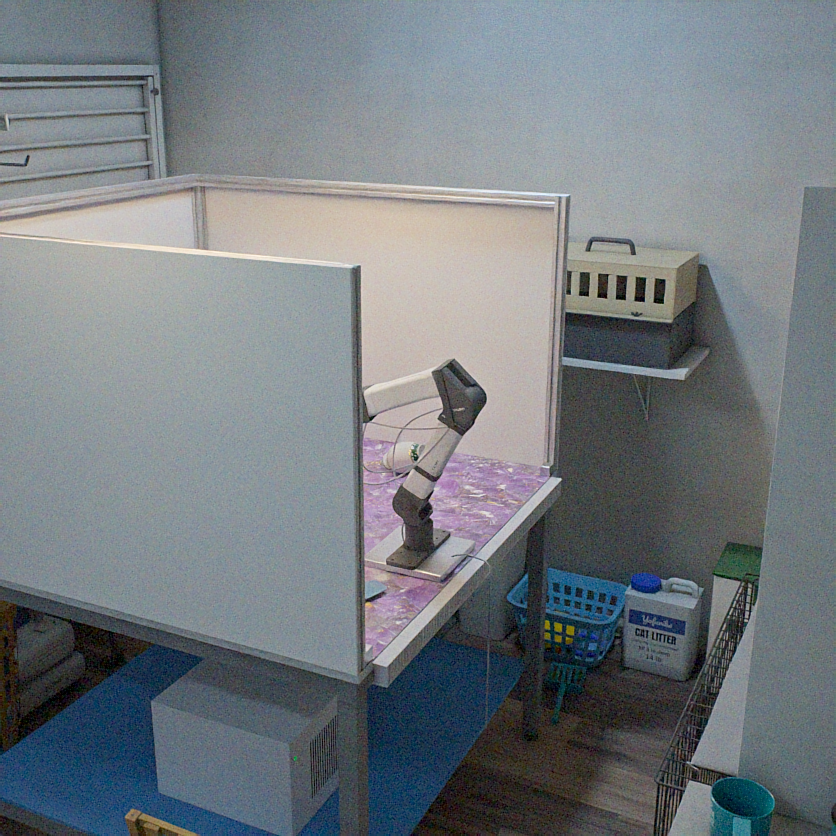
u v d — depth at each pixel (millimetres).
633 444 3425
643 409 3336
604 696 3274
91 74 3487
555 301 2682
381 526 2481
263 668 1985
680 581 3333
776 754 1393
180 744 2395
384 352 2968
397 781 2518
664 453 3386
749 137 3012
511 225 2701
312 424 1761
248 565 1909
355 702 1910
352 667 1869
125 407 1932
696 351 3172
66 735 2686
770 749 1395
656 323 2952
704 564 3429
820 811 1387
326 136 3620
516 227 2697
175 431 1896
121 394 1928
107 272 1862
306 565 1850
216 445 1864
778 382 3164
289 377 1755
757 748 1403
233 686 2457
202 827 2363
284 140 3699
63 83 3397
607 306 3002
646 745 3038
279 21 3580
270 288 1722
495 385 2846
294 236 2991
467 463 2877
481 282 2781
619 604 3420
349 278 1653
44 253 1914
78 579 2115
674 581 3340
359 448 1763
